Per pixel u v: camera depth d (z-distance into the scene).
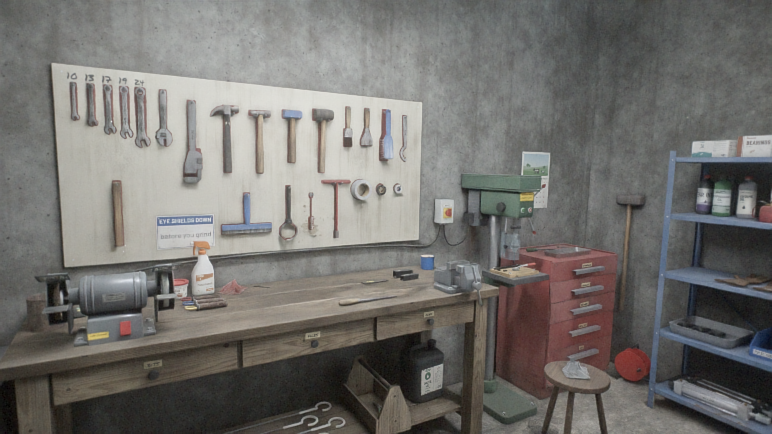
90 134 1.952
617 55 3.470
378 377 2.366
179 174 2.146
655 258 3.285
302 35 2.389
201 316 1.868
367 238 2.700
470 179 2.956
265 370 2.490
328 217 2.558
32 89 1.852
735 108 2.821
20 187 1.867
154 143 2.079
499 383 3.129
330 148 2.518
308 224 2.501
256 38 2.274
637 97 3.350
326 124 2.491
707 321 2.936
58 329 1.694
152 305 1.999
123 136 2.003
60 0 1.866
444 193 2.980
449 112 2.928
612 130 3.530
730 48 2.830
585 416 2.822
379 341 2.849
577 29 3.451
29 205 1.889
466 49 2.942
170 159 2.119
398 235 2.810
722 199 2.689
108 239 2.028
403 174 2.779
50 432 1.488
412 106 2.758
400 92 2.728
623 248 3.493
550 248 3.406
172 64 2.098
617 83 3.479
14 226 1.871
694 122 3.025
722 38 2.865
